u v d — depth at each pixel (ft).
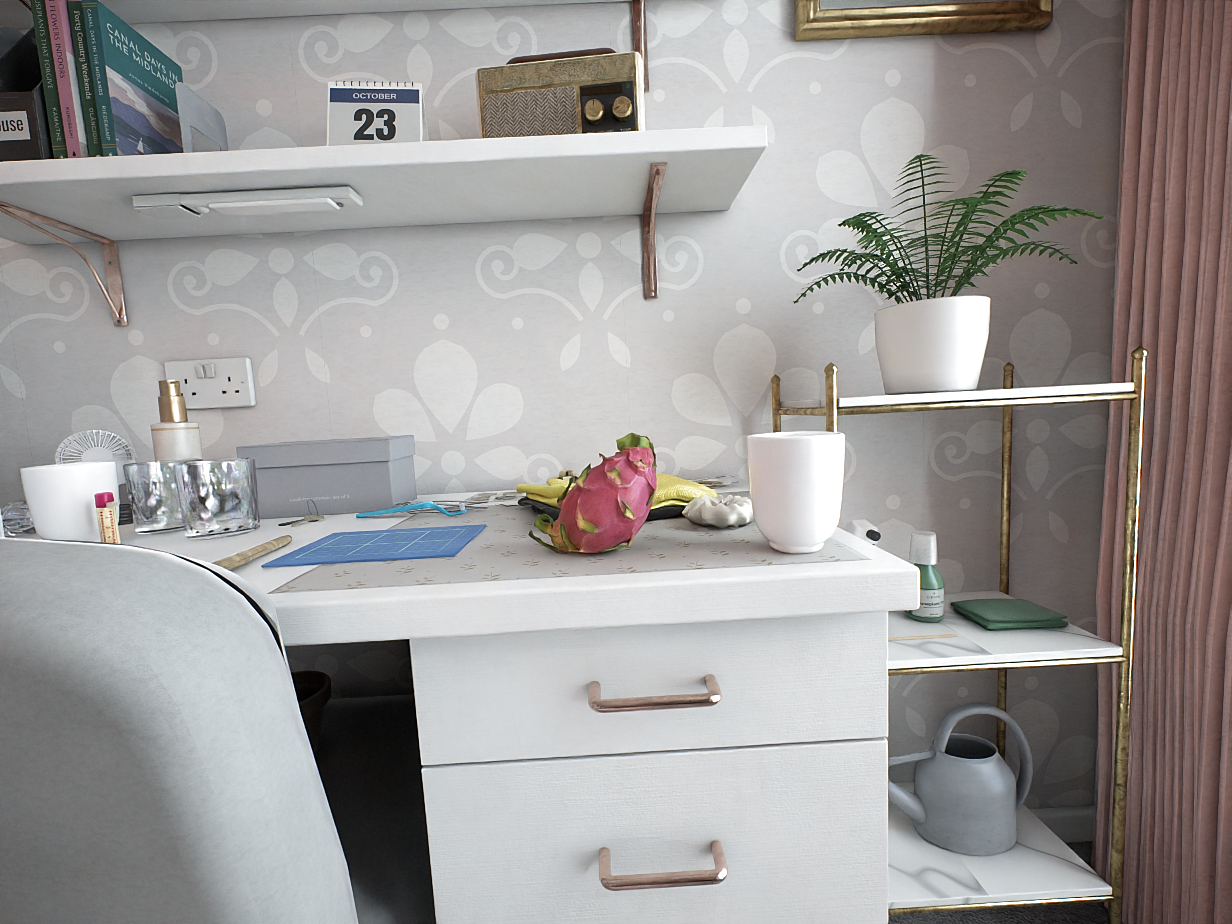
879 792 1.475
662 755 1.455
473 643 1.414
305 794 1.129
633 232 2.978
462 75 2.882
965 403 2.238
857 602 1.297
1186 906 2.460
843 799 1.475
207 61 2.855
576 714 1.439
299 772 1.117
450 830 1.466
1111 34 2.914
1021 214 2.285
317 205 2.449
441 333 3.016
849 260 2.800
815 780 1.469
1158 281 2.455
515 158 2.246
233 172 2.235
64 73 2.236
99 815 0.900
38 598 0.862
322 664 3.197
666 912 1.501
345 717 2.669
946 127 2.948
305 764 1.141
